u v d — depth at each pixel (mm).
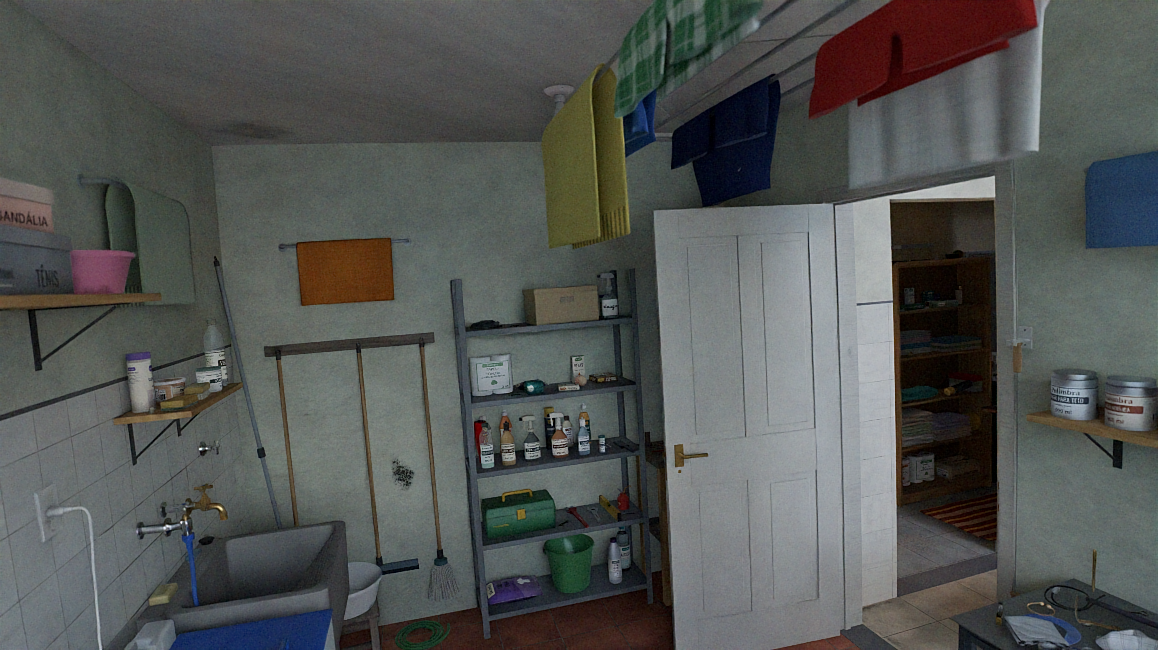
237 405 2982
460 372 3267
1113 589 1664
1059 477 1805
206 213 2750
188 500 2035
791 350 2722
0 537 1210
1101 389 1669
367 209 3101
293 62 1938
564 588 3229
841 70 1221
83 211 1663
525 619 3211
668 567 3242
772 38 2006
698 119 1799
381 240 3048
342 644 3063
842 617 2908
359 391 3137
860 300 2991
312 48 1839
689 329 2632
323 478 3110
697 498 2686
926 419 4416
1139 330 1562
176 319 2296
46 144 1498
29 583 1286
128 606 1716
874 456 3065
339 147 3049
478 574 3350
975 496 4398
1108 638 1426
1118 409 1449
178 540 2124
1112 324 1628
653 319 3558
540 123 2935
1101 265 1644
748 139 1569
